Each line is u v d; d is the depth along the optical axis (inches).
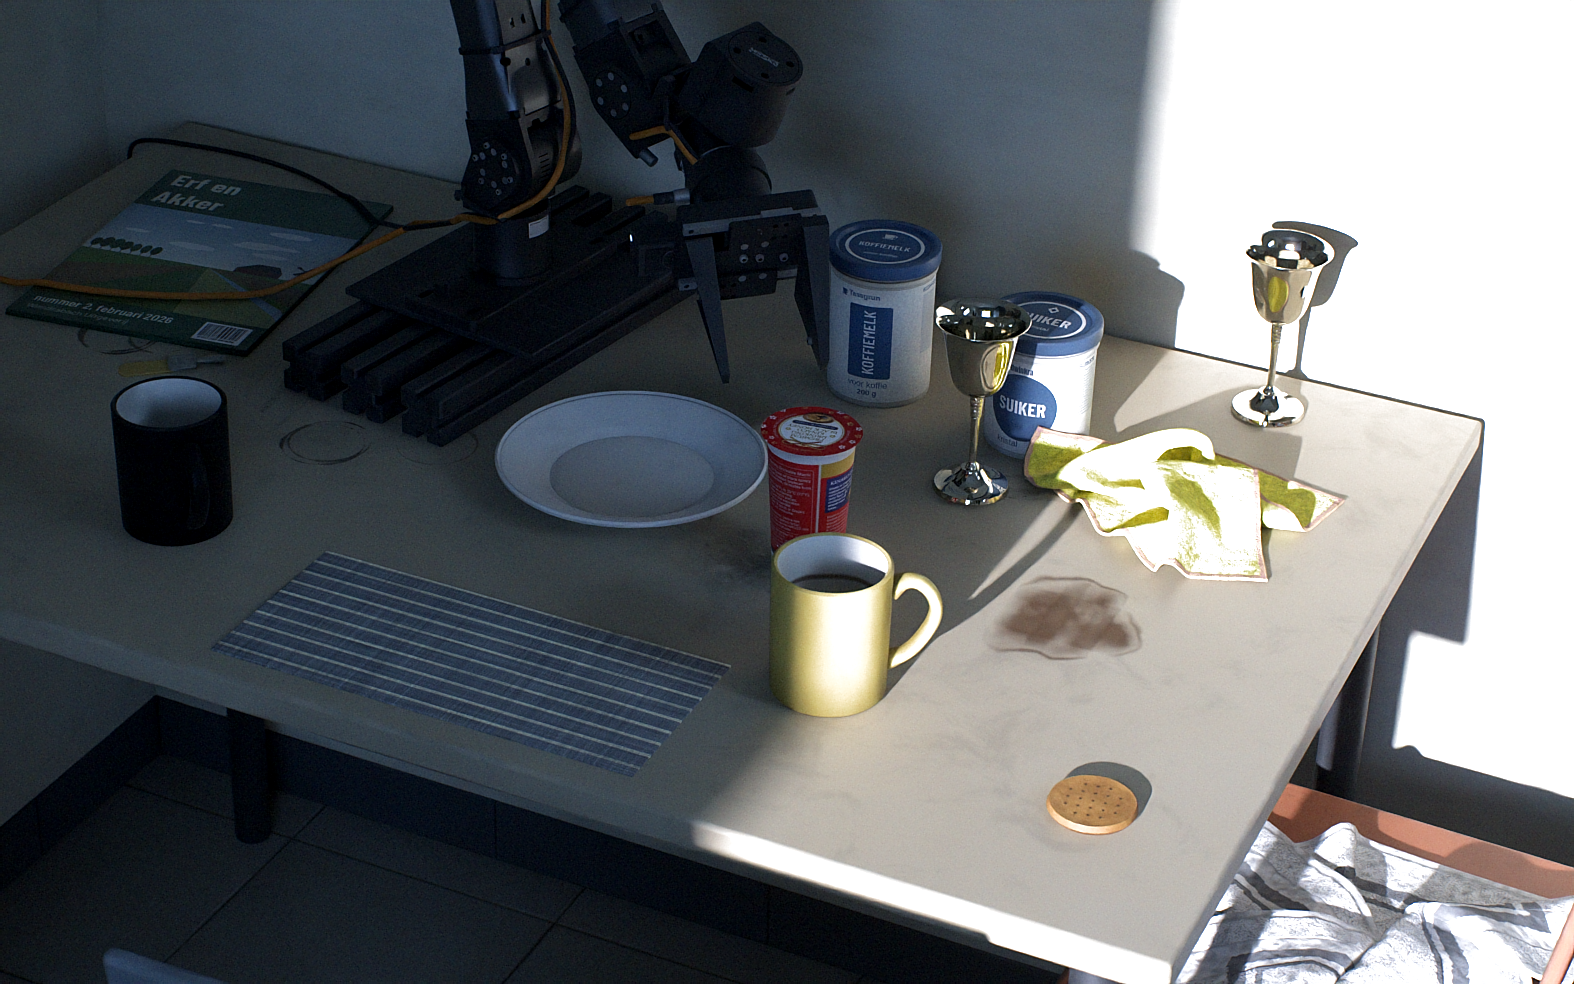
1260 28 92.50
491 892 119.97
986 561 86.50
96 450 90.16
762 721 79.26
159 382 86.24
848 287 92.40
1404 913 90.38
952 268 100.76
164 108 111.74
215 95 110.48
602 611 83.54
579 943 117.44
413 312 94.42
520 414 92.93
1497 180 91.49
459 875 120.83
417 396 90.65
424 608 83.25
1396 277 94.26
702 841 75.61
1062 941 72.24
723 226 85.70
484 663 81.03
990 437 92.04
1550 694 98.47
